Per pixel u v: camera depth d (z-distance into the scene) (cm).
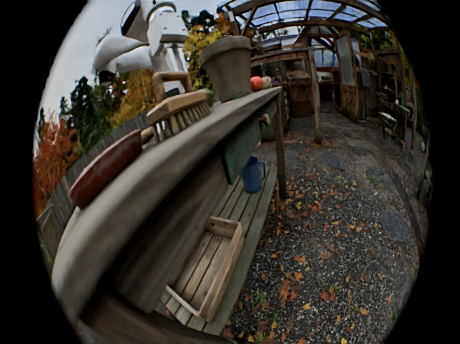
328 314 36.9
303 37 219.8
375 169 88.9
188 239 18.0
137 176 7.6
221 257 61.6
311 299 48.9
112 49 20.2
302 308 47.3
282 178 108.4
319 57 383.4
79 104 449.0
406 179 43.3
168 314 58.9
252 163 98.0
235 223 60.7
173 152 10.2
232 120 18.9
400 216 34.4
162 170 9.3
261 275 72.6
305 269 63.7
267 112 54.8
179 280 54.8
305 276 61.1
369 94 172.0
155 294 11.8
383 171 78.9
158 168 9.0
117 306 5.7
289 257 75.3
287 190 123.6
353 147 137.7
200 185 20.4
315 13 140.9
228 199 98.9
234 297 45.2
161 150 10.9
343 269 50.7
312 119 278.4
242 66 43.3
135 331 6.4
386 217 48.0
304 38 220.0
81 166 157.7
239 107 20.8
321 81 383.6
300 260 69.7
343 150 142.6
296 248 78.1
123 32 14.6
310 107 292.3
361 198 78.5
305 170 139.2
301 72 262.0
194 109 20.7
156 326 9.4
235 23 140.1
